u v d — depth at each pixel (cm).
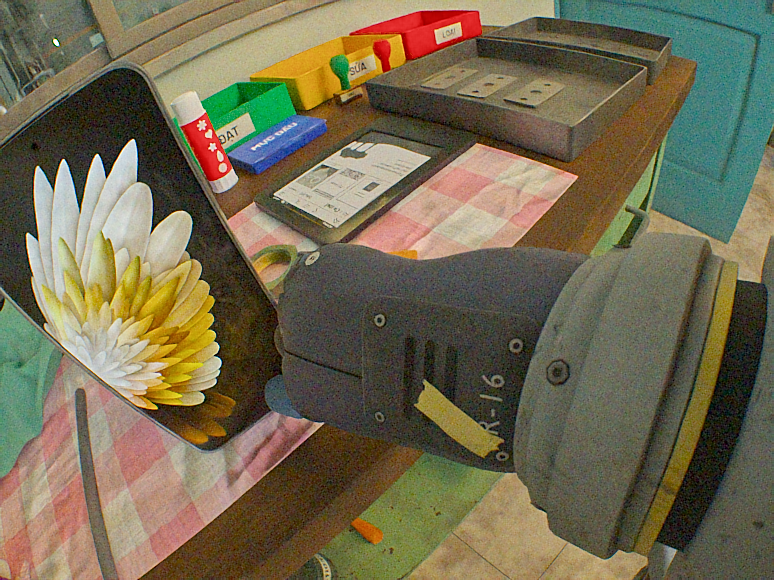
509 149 30.9
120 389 12.0
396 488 74.6
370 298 8.9
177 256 11.4
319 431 17.3
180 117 30.4
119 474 16.8
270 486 15.7
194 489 15.8
